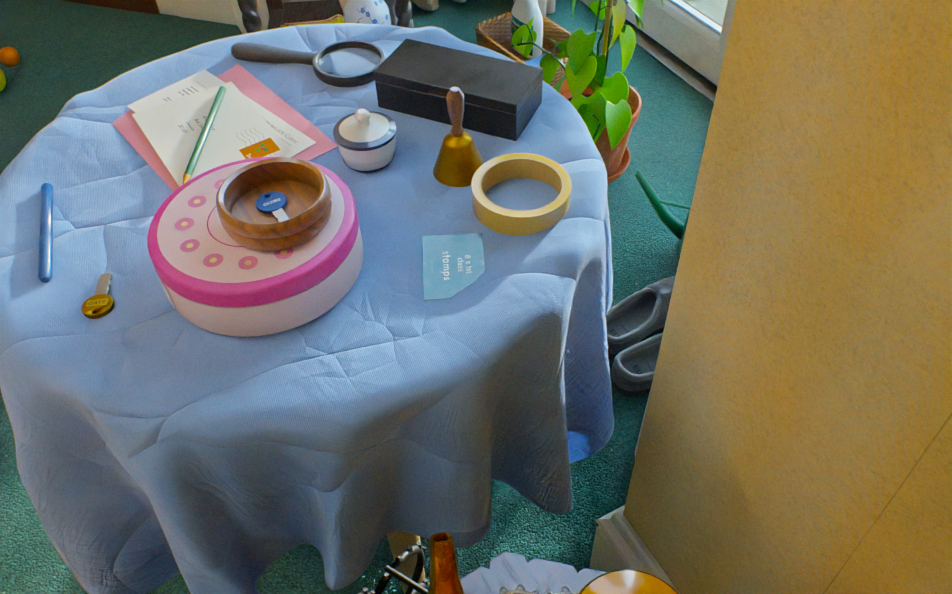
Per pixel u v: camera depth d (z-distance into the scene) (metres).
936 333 0.475
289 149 0.817
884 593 0.610
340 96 0.892
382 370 0.622
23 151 0.819
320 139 0.834
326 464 0.620
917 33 0.415
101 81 2.115
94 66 2.167
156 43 2.247
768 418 0.664
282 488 0.688
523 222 0.718
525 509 1.253
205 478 0.646
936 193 0.439
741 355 0.665
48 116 2.008
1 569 1.197
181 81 0.910
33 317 0.666
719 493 0.786
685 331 0.732
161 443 0.602
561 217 0.738
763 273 0.600
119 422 0.605
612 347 1.430
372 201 0.768
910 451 0.530
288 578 1.182
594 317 0.806
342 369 0.623
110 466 0.747
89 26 2.317
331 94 0.895
